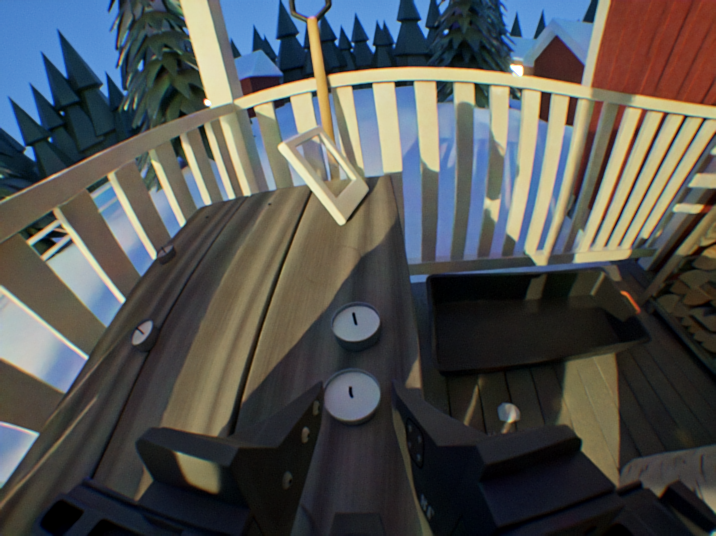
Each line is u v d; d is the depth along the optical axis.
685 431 0.389
